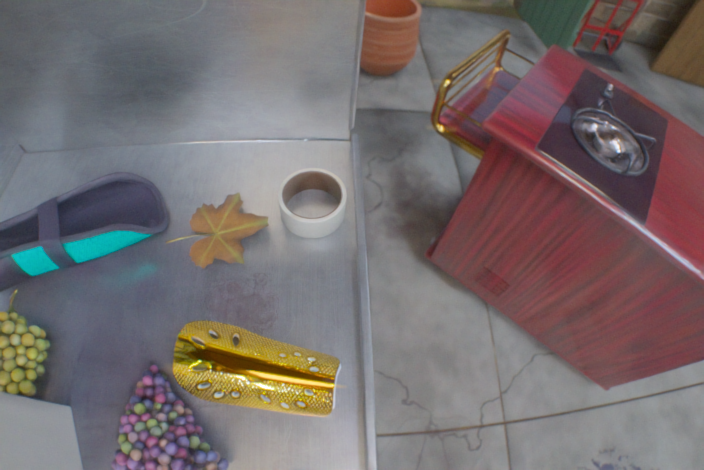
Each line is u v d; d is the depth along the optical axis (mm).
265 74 489
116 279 460
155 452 293
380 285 1431
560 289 966
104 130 552
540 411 1191
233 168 565
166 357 413
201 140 592
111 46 422
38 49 406
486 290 1222
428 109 1970
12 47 396
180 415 352
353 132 1842
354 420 391
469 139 933
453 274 1297
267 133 588
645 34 2682
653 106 854
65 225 472
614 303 849
